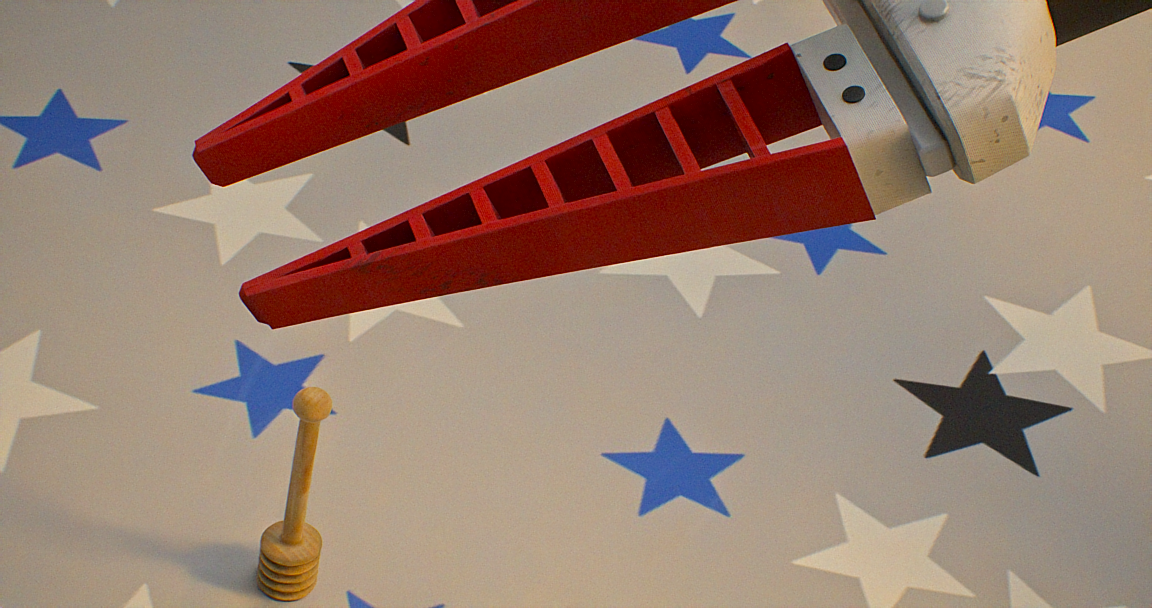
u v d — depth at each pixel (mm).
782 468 1018
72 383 998
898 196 538
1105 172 1164
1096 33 1231
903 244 1114
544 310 1059
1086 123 1185
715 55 1182
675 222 539
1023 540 1010
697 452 1018
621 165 538
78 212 1060
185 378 1008
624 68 1167
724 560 983
